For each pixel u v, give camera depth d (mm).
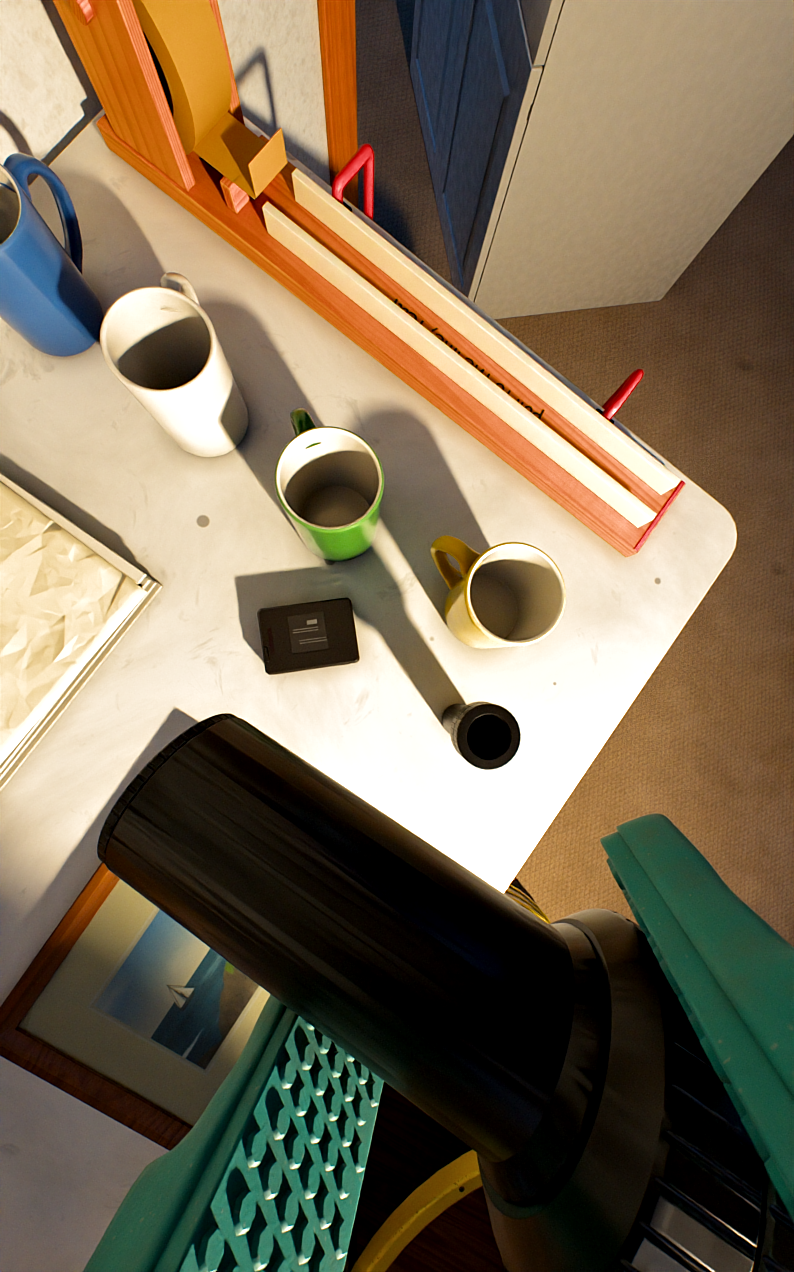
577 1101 52
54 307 336
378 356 400
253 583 389
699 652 1226
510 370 396
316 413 400
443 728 401
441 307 384
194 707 380
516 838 403
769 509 1264
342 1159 59
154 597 379
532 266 1051
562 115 755
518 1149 53
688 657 1222
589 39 664
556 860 1163
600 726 416
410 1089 56
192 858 60
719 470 1253
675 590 428
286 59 517
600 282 1142
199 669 381
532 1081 53
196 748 67
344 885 60
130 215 390
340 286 382
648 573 426
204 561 385
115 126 363
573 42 664
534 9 655
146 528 381
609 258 1072
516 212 910
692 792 1208
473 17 835
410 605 402
